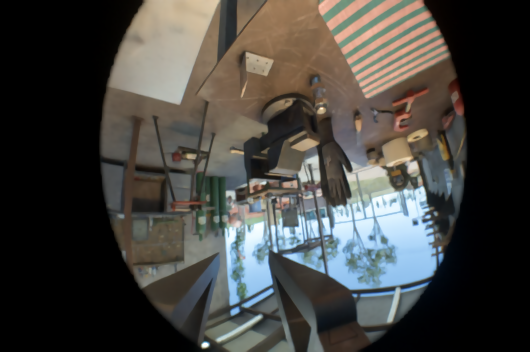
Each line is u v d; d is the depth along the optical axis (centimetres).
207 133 242.4
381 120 65.3
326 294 6.3
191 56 32.4
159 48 29.0
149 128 202.9
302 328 8.1
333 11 24.8
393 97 50.9
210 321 347.0
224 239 443.9
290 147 43.5
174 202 155.2
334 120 59.2
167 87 38.2
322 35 28.9
